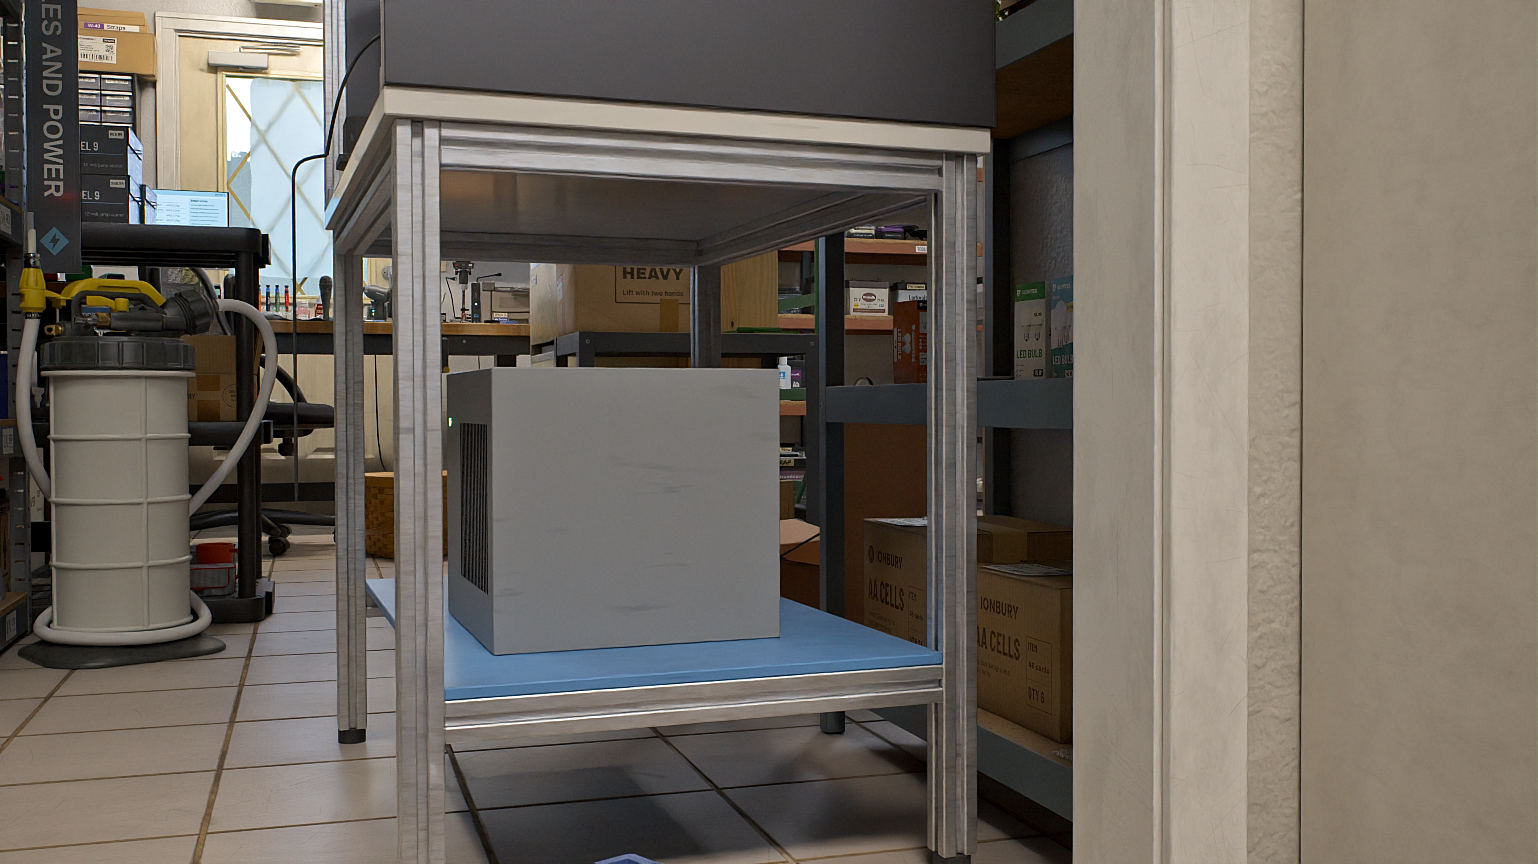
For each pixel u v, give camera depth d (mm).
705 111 1363
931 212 1488
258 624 3214
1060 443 2065
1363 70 1062
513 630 1468
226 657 2789
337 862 1534
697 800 1771
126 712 2290
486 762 1962
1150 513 1103
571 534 1487
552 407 1478
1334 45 1092
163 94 5959
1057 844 1590
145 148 5953
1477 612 962
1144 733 1113
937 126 1448
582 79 1315
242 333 3234
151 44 5804
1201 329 1089
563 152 1335
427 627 1292
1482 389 956
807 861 1533
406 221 1278
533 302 4672
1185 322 1085
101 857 1554
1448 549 986
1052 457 2088
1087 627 1194
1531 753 921
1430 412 1001
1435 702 999
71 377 2736
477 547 1548
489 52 1285
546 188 1695
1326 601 1106
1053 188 2078
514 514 1466
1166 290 1090
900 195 1557
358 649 2073
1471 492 966
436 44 1269
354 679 2080
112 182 3136
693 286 2264
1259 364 1124
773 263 3924
